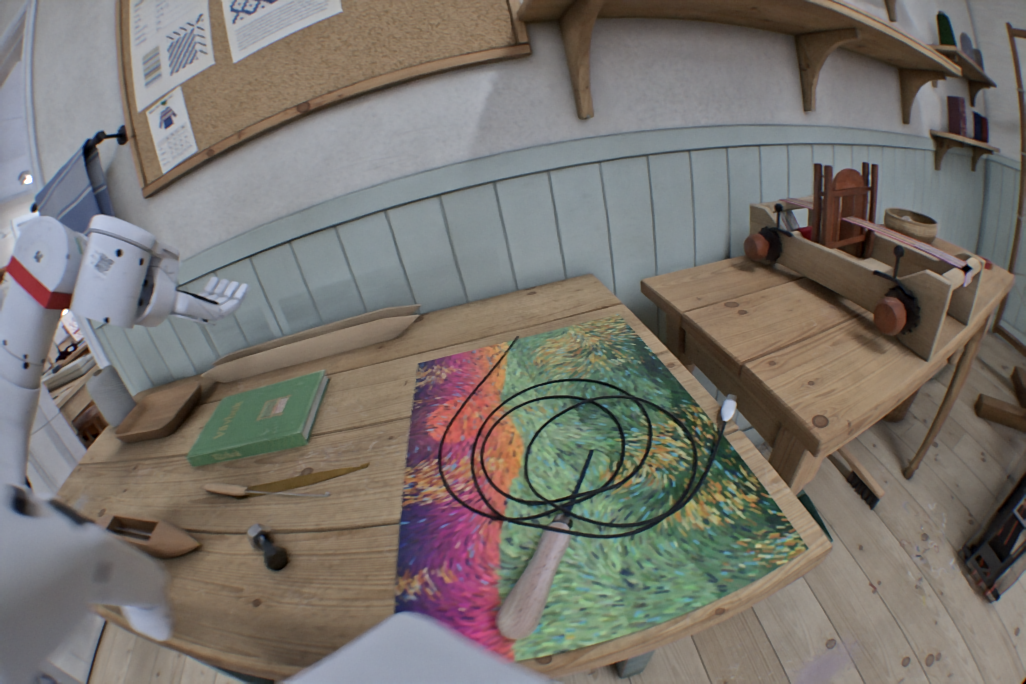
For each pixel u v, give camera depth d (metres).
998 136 0.506
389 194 0.580
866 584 0.487
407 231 0.620
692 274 0.638
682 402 0.343
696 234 0.687
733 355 0.415
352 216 0.586
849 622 0.432
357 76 0.482
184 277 0.574
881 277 0.342
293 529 0.288
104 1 0.254
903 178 0.675
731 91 0.561
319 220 0.580
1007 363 0.650
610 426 0.340
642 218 0.661
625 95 0.557
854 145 0.623
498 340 0.534
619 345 0.456
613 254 0.686
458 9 0.454
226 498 0.328
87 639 0.394
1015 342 0.497
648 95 0.559
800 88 0.558
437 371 0.491
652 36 0.508
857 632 0.396
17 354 0.133
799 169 0.644
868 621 0.401
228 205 0.544
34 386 0.157
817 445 0.272
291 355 0.591
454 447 0.359
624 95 0.556
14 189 1.067
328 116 0.514
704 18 0.474
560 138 0.582
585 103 0.535
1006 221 0.625
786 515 0.204
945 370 0.881
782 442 0.372
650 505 0.253
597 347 0.463
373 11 0.435
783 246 0.544
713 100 0.568
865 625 0.397
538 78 0.532
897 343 0.324
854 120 0.592
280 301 0.639
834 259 0.429
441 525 0.277
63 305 0.189
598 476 0.292
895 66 0.502
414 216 0.610
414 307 0.635
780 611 0.558
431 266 0.653
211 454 0.381
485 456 0.340
